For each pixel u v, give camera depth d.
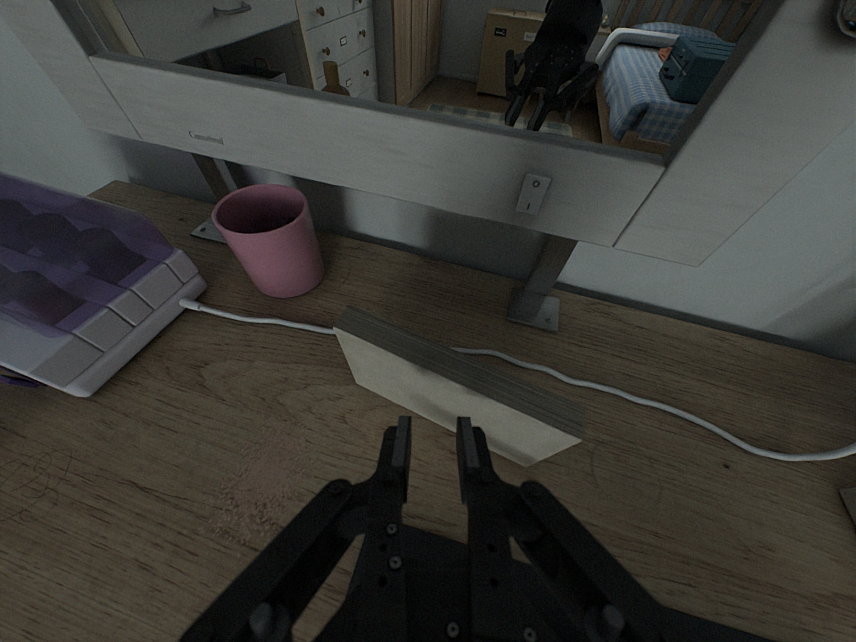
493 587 0.082
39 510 0.222
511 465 0.261
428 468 0.256
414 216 0.394
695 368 0.333
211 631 0.075
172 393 0.280
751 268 0.322
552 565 0.109
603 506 0.247
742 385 0.324
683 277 0.353
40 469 0.238
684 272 0.347
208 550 0.215
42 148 0.500
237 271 0.375
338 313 0.347
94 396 0.274
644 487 0.258
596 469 0.264
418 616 0.080
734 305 0.362
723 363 0.339
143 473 0.241
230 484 0.239
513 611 0.077
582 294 0.415
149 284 0.285
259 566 0.090
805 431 0.297
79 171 0.519
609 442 0.279
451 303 0.366
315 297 0.358
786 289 0.329
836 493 0.265
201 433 0.261
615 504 0.249
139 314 0.284
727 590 0.220
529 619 0.080
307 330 0.330
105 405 0.270
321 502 0.110
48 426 0.257
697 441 0.284
